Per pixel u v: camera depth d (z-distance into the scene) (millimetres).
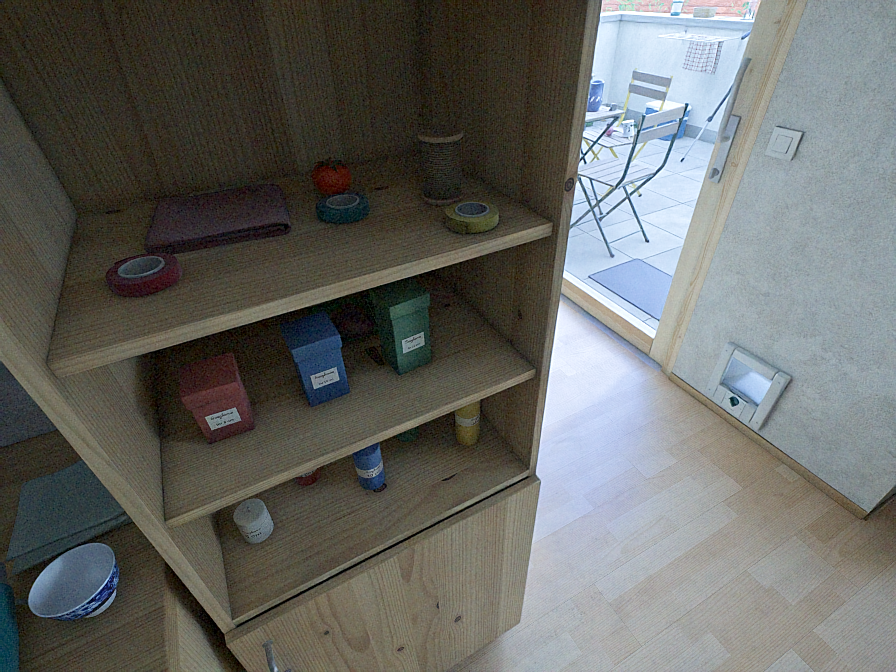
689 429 1937
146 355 759
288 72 695
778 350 1680
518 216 617
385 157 827
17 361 386
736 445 1868
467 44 645
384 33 727
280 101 710
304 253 554
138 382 661
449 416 1017
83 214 661
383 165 794
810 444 1689
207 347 824
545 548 1561
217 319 458
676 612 1401
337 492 877
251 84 681
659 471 1783
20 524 665
